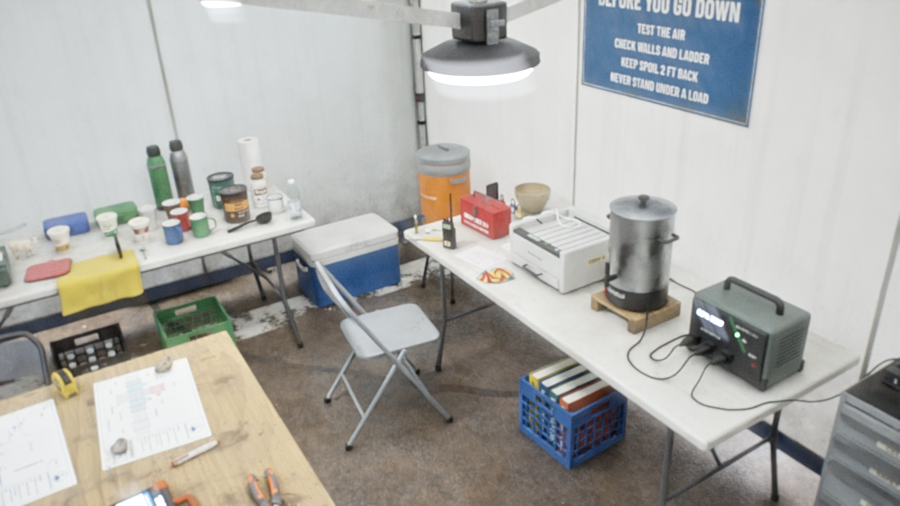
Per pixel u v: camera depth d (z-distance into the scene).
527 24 3.538
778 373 2.212
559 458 3.012
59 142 3.657
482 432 3.211
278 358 3.817
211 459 1.868
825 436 2.647
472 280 2.972
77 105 3.641
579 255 2.775
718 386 2.246
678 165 2.927
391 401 3.442
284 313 4.245
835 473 1.979
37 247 3.448
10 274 3.120
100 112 3.712
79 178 3.768
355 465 3.054
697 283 2.849
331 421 3.325
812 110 2.362
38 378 3.735
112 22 3.595
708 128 2.753
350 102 4.434
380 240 4.338
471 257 3.145
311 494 1.741
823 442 2.662
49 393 2.160
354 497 2.886
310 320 4.159
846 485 1.990
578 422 2.895
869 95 2.186
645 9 2.855
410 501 2.854
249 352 3.881
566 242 2.896
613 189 3.317
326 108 4.362
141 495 1.733
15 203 3.647
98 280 3.143
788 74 2.402
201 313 4.286
